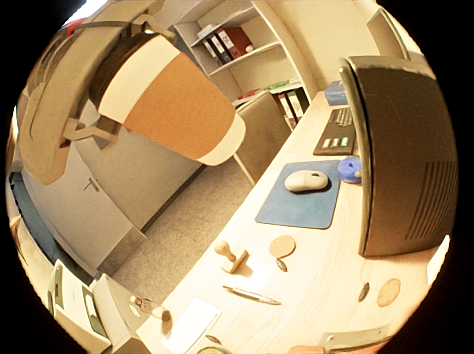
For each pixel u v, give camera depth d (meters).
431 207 0.082
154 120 0.090
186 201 2.358
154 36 0.067
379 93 0.085
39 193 0.978
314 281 0.244
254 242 0.388
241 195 1.883
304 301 0.222
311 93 1.152
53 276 0.299
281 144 0.959
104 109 0.078
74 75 0.064
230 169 2.467
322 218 0.338
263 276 0.306
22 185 1.284
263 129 0.886
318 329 0.160
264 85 1.569
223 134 0.112
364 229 0.183
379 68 0.070
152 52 0.069
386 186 0.130
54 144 0.070
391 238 0.157
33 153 0.056
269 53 1.283
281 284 0.273
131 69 0.066
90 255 1.503
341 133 0.508
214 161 0.128
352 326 0.124
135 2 0.059
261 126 0.877
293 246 0.323
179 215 2.161
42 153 0.063
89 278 1.879
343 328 0.132
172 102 0.087
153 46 0.069
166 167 2.481
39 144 0.059
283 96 1.252
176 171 2.593
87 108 1.572
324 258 0.269
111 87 0.067
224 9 1.069
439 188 0.062
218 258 0.396
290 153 0.604
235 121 0.119
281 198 0.452
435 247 0.072
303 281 0.256
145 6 0.068
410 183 0.104
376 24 0.136
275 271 0.303
